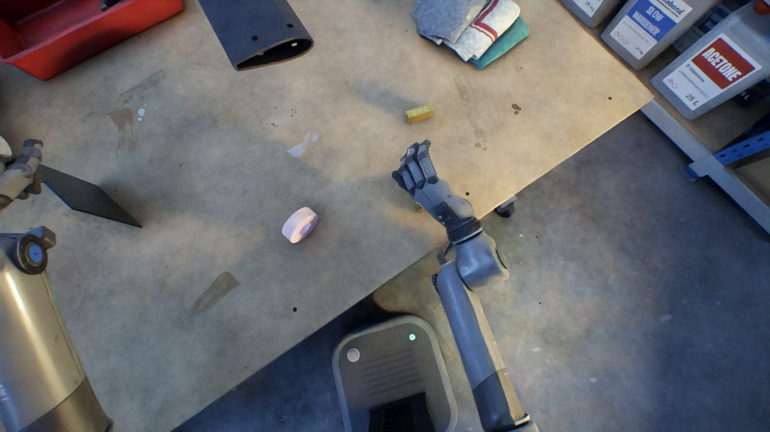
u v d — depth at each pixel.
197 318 0.569
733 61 1.278
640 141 1.675
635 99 0.690
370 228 0.613
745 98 1.519
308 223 0.590
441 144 0.663
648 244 1.518
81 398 0.343
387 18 0.760
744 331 1.404
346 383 1.135
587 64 0.717
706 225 1.542
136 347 0.556
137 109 0.694
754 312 1.427
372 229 0.612
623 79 0.705
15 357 0.297
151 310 0.573
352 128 0.676
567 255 1.507
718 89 1.367
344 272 0.590
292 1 0.778
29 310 0.304
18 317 0.297
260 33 0.386
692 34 1.564
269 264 0.595
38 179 0.443
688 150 1.552
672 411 1.319
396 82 0.708
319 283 0.584
